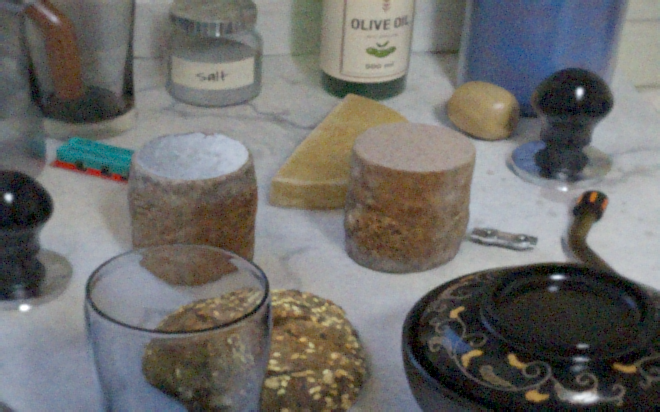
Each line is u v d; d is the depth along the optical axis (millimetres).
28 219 821
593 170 1003
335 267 905
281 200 958
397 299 878
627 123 1086
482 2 1049
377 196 862
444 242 884
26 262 857
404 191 853
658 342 719
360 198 873
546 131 989
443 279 898
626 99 1120
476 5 1057
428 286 891
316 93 1111
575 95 957
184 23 1045
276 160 1020
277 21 1145
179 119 1068
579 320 730
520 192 993
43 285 861
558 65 1055
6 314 851
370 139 877
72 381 799
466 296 750
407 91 1120
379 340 841
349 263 910
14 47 911
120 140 1037
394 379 810
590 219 942
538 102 970
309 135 997
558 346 697
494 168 1020
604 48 1062
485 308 724
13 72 921
